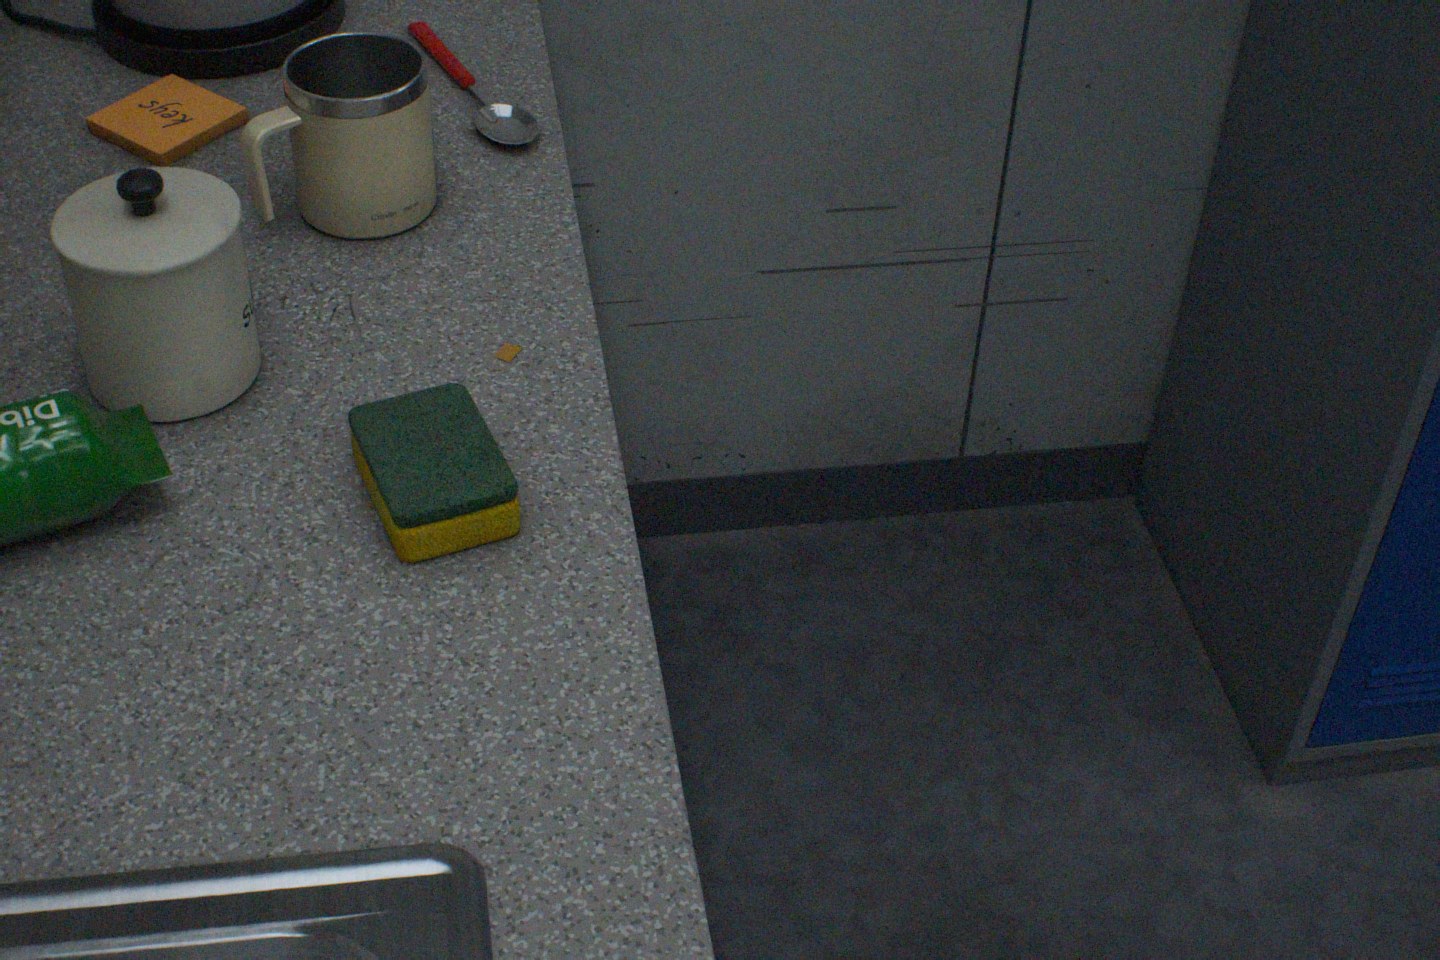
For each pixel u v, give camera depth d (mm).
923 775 2011
